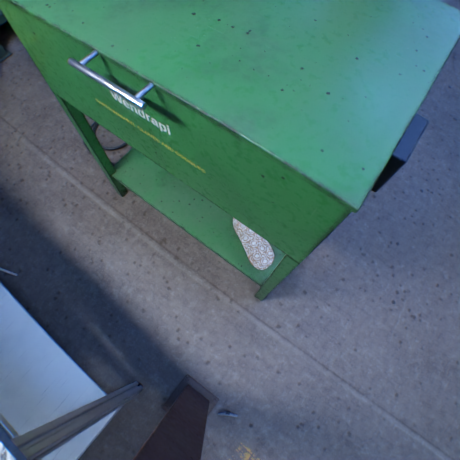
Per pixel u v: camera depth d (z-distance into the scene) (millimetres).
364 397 1098
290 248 608
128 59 448
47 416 851
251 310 1207
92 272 1242
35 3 497
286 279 1255
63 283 1221
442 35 495
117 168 1207
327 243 1314
